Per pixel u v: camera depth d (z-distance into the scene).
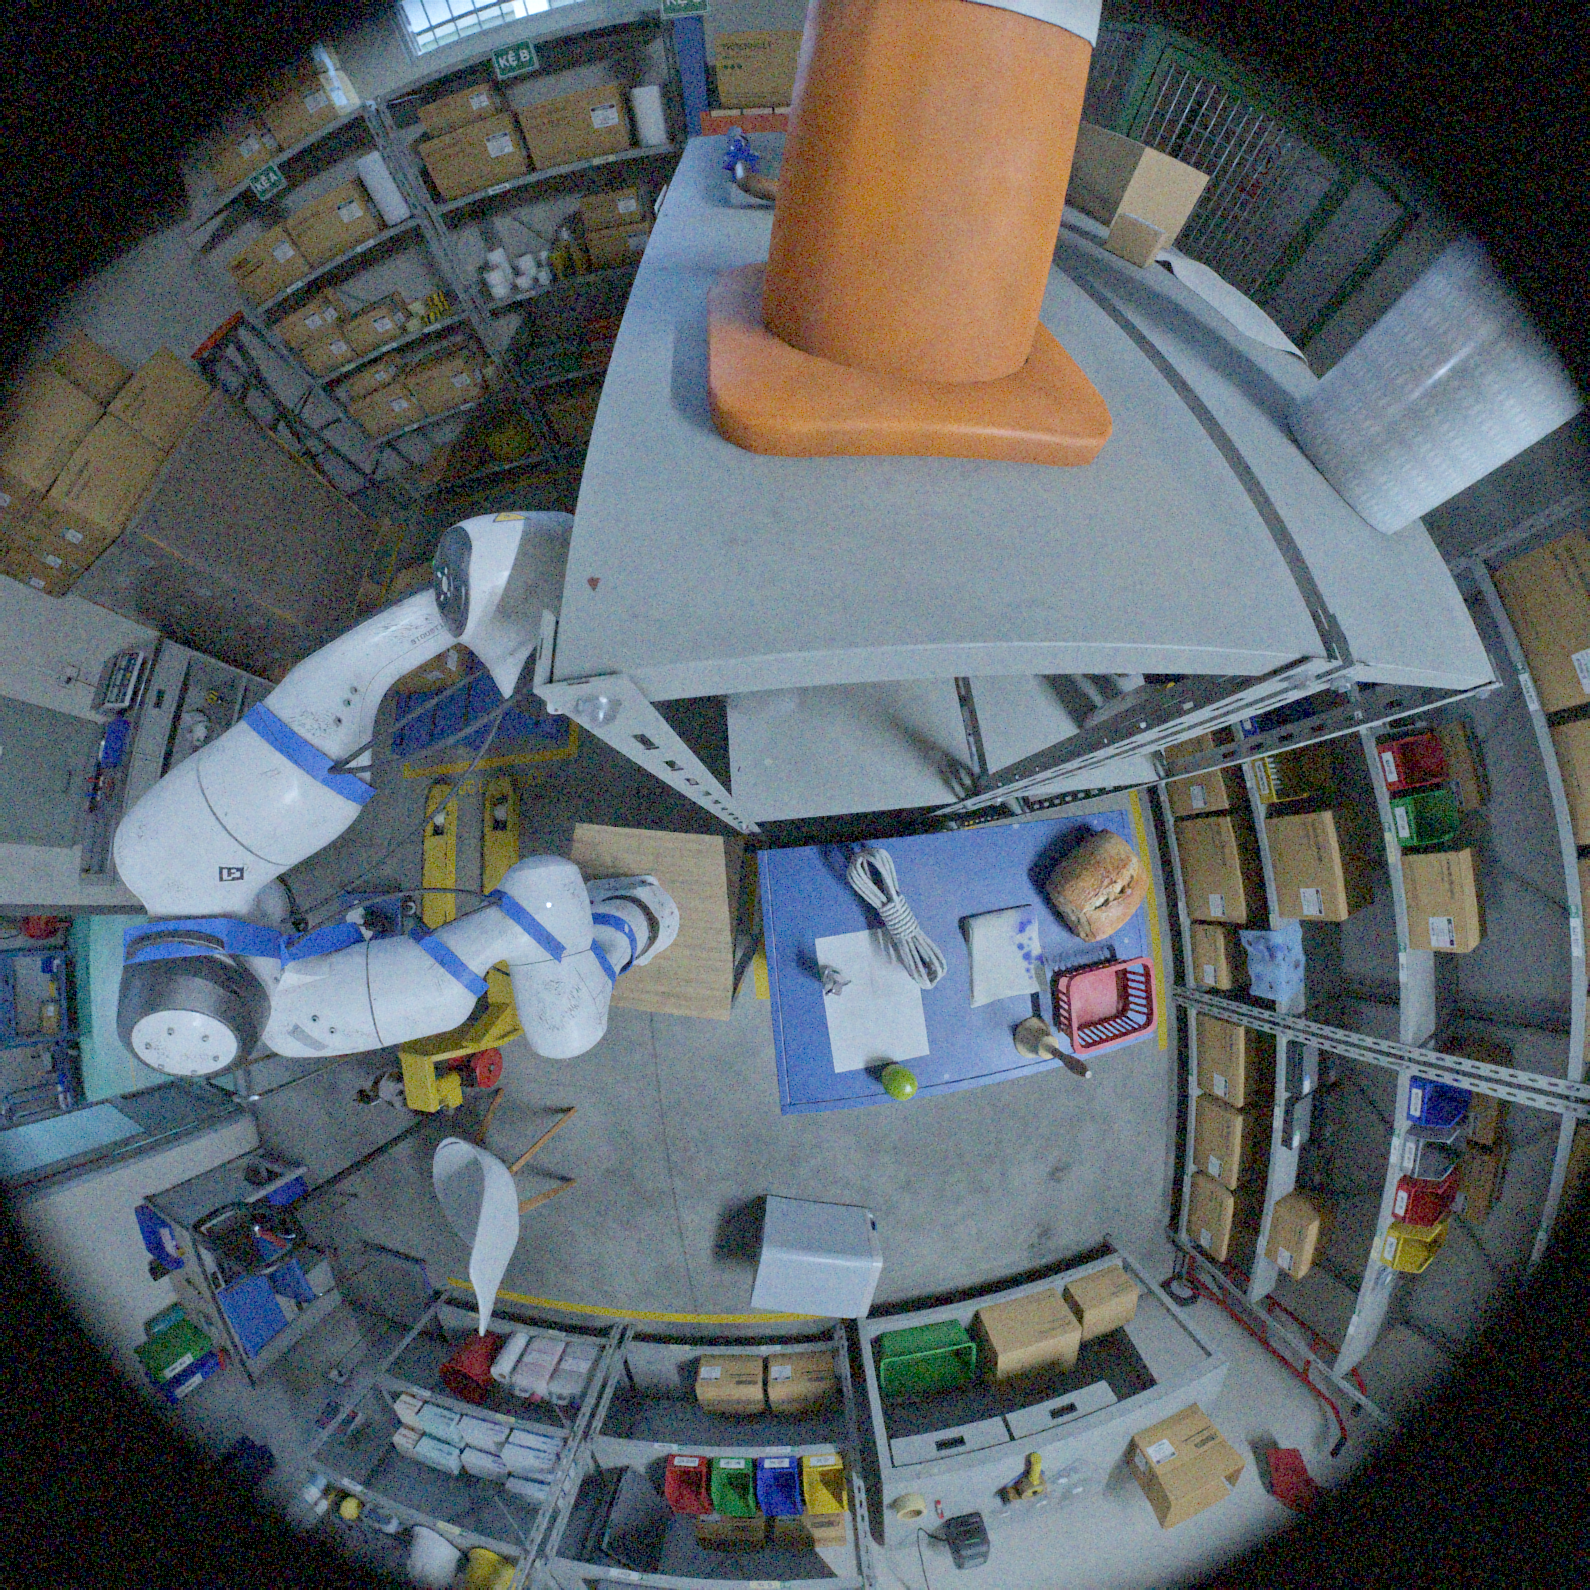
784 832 1.107
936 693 0.660
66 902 0.668
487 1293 0.705
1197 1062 1.375
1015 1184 1.403
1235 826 1.301
